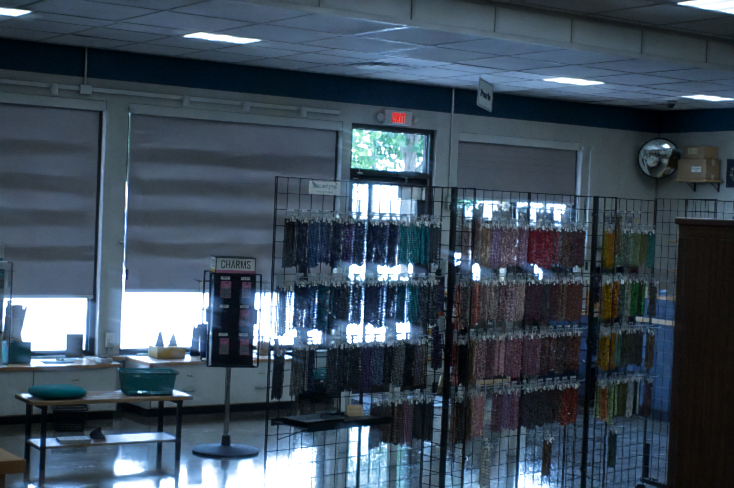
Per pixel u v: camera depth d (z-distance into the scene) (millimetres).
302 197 12583
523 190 14129
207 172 12006
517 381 7583
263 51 11017
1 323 8647
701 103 14011
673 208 14986
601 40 8532
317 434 10672
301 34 8253
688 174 14478
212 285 9625
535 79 12328
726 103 13875
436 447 10301
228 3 7131
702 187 14651
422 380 6995
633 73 9603
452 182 13530
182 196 11873
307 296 6471
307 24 7784
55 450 9522
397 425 6883
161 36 10331
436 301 7036
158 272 11767
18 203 11026
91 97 11298
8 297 10995
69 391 8925
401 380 6891
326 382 6541
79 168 11317
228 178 12130
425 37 8163
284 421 6290
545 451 7728
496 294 7370
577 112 14462
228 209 12141
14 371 10472
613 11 8170
